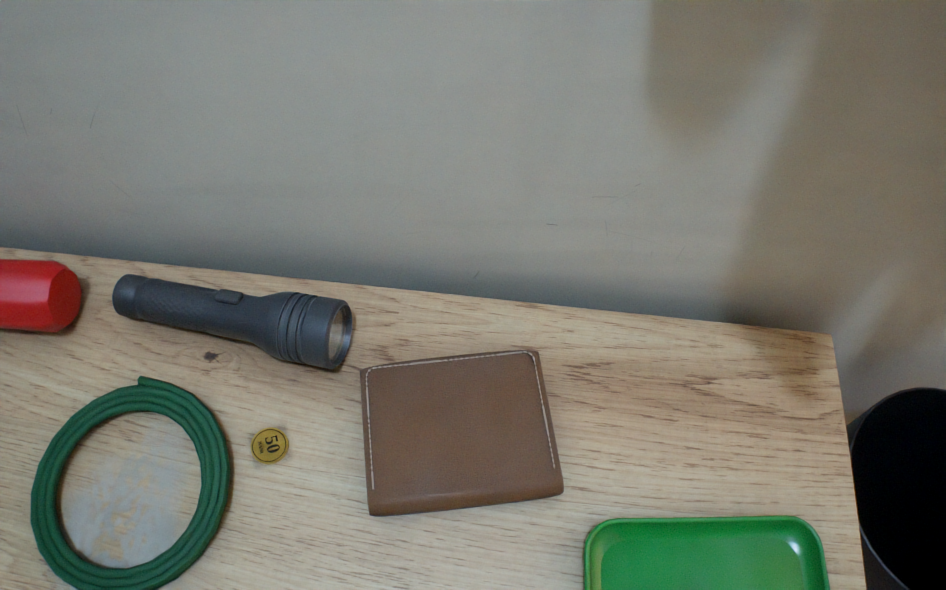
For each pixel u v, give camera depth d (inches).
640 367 16.54
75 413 15.25
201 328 16.21
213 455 14.77
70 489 14.68
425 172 14.87
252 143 14.65
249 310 15.79
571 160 13.96
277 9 11.41
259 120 13.98
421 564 13.99
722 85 11.67
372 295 17.66
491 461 14.55
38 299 15.56
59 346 16.76
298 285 17.83
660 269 16.93
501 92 12.59
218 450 14.86
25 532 14.07
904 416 19.55
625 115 12.67
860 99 11.36
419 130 13.75
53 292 15.92
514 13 10.99
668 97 12.12
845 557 13.88
